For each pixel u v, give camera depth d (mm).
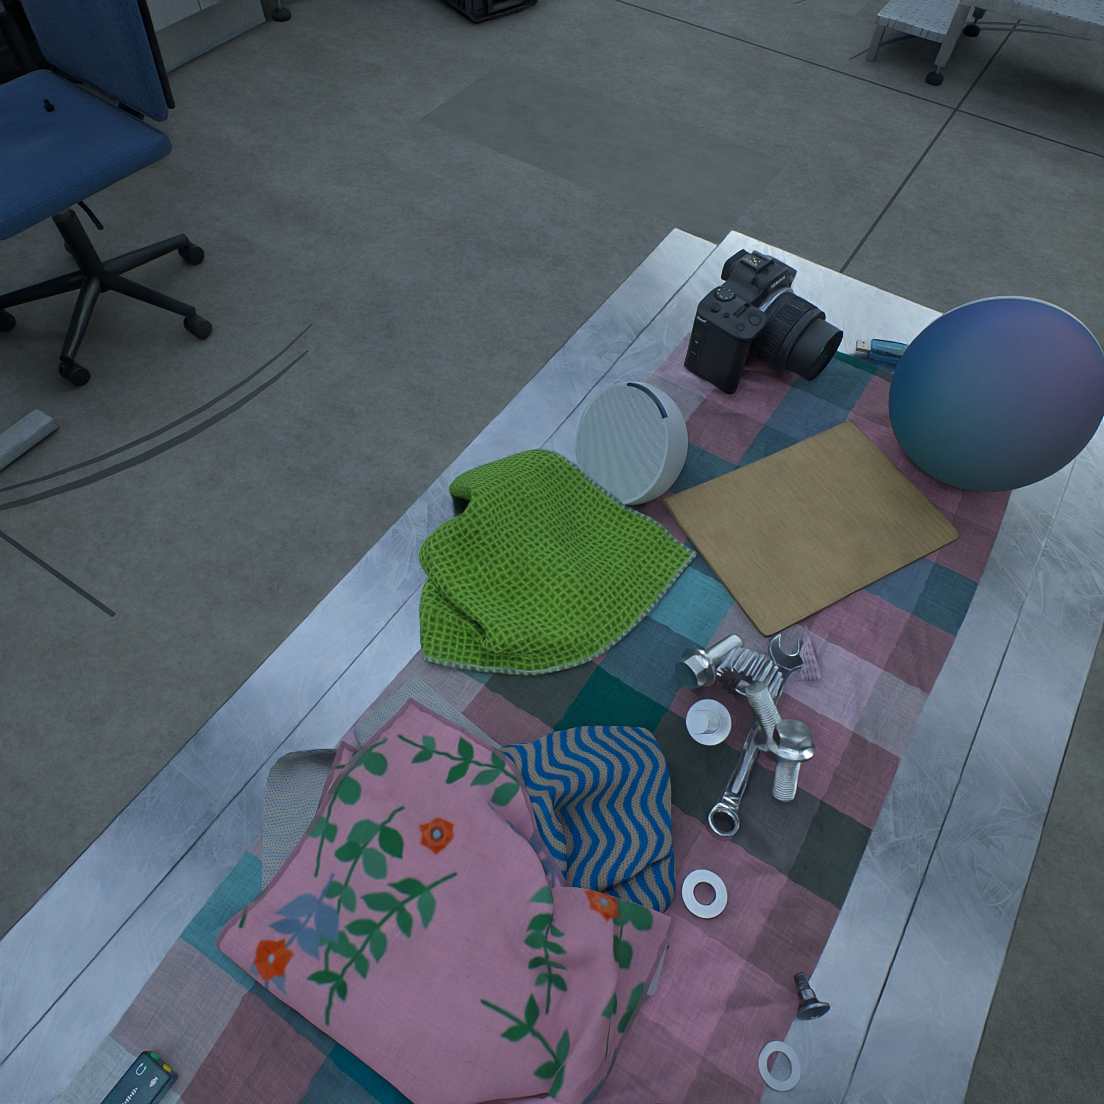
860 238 2326
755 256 739
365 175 2423
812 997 475
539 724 576
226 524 1702
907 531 676
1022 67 2927
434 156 2491
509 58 2846
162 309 2066
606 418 670
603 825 525
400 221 2302
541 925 463
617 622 612
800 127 2651
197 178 2387
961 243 2328
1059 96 2818
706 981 489
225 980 479
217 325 2039
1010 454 607
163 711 1468
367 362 1983
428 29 2946
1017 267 2274
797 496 693
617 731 550
